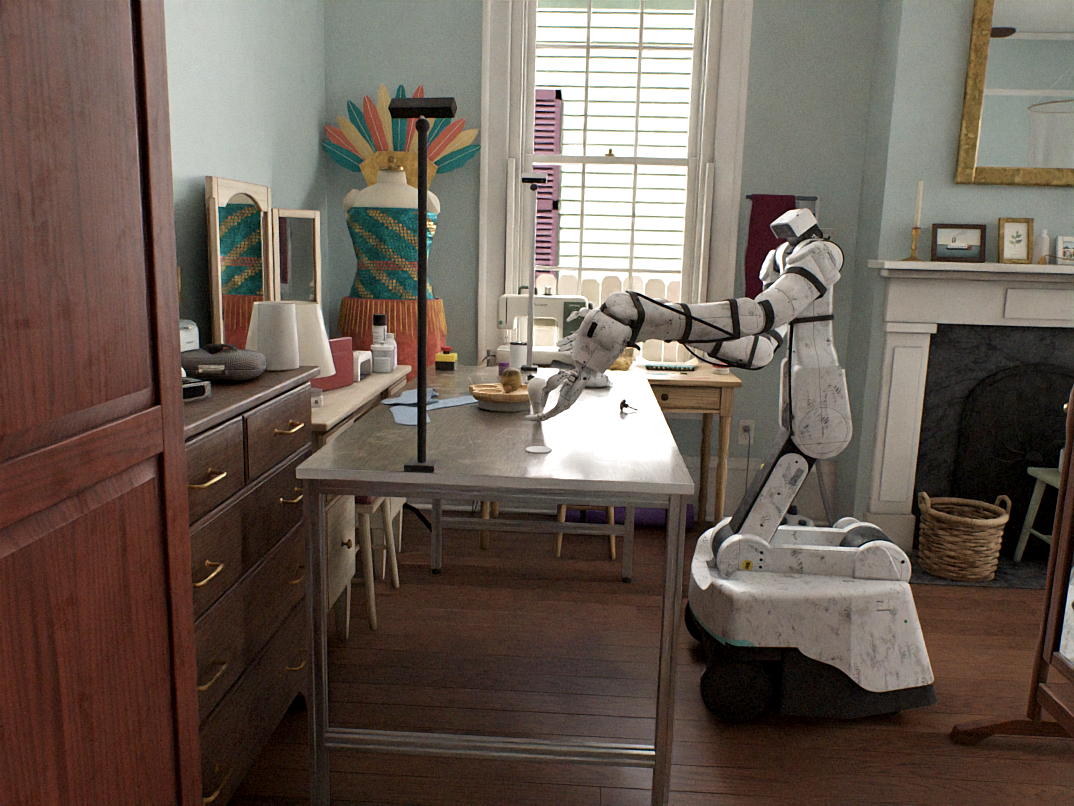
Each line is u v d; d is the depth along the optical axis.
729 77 3.689
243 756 1.814
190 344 2.048
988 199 3.452
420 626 2.837
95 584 0.974
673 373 3.520
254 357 1.912
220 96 2.726
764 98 3.711
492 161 3.803
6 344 0.808
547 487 1.678
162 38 1.079
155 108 1.068
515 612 2.964
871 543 2.357
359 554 3.472
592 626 2.871
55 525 0.897
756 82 3.701
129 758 1.063
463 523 3.247
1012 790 2.048
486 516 3.537
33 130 0.836
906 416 3.572
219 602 1.670
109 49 0.963
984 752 2.203
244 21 2.893
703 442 3.885
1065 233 3.460
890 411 3.572
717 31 3.675
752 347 2.475
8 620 0.825
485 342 3.949
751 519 2.383
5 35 0.791
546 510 4.059
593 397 2.584
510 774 2.058
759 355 2.480
